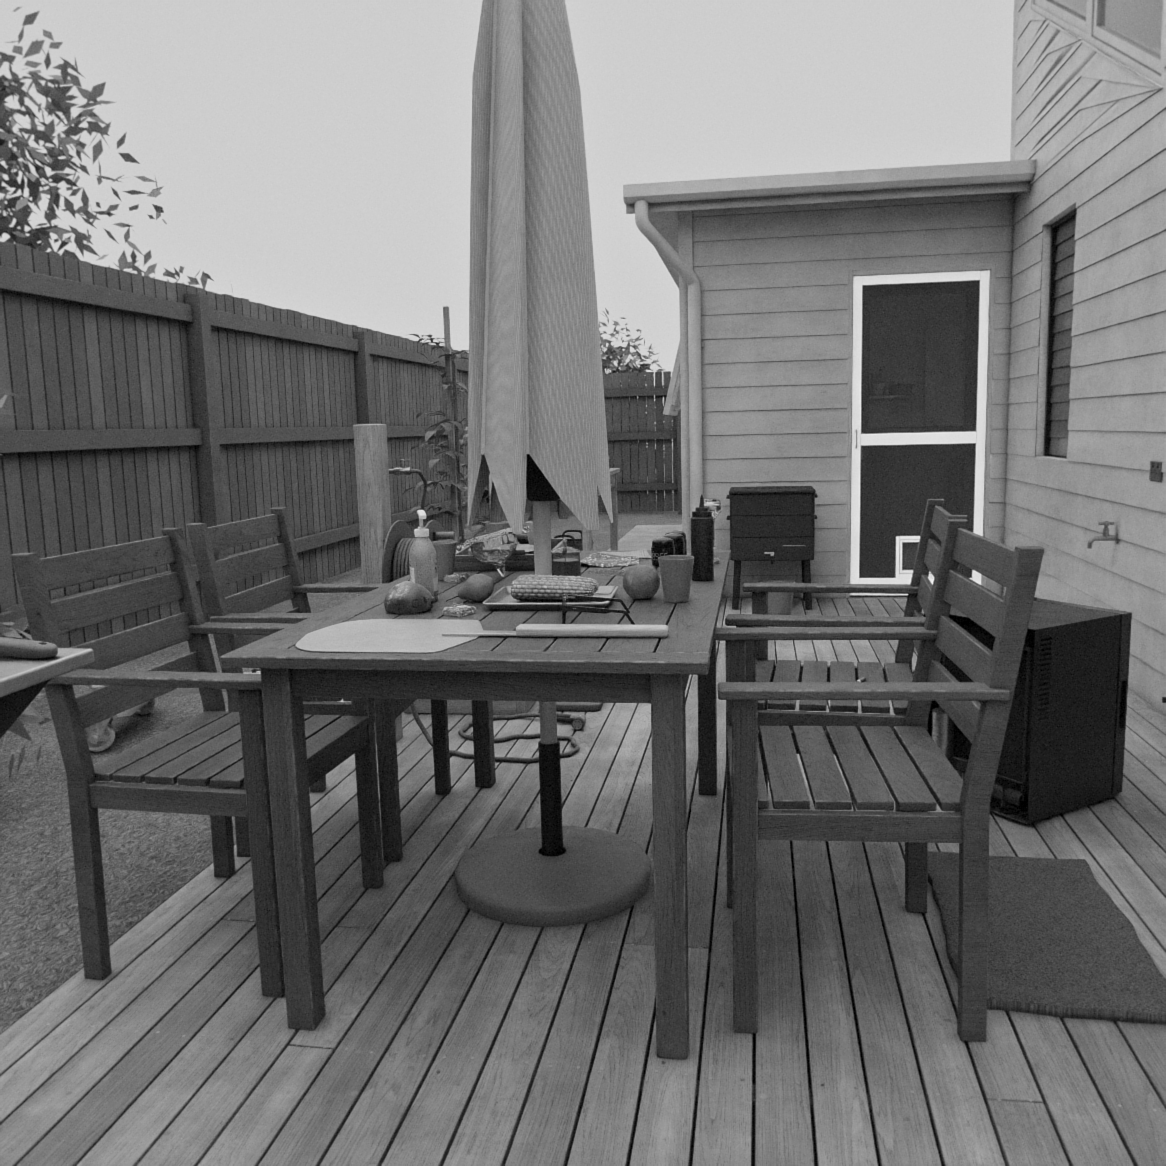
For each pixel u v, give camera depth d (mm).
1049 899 2358
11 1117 1699
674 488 13091
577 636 1862
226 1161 1587
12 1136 1651
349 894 2510
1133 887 2429
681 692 1719
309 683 1842
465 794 3184
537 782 3275
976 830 1786
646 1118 1665
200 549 2635
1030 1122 1626
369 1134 1642
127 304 5236
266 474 6837
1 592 4420
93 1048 1891
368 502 3599
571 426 2275
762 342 6398
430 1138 1630
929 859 2572
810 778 1958
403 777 3373
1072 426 4935
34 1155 1606
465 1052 1857
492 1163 1570
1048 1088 1708
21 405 4542
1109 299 4413
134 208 5640
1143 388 4019
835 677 2726
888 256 6198
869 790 1885
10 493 4475
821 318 6319
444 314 4147
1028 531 5751
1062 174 5072
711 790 3119
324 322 7758
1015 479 6034
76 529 4915
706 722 3090
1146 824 2801
